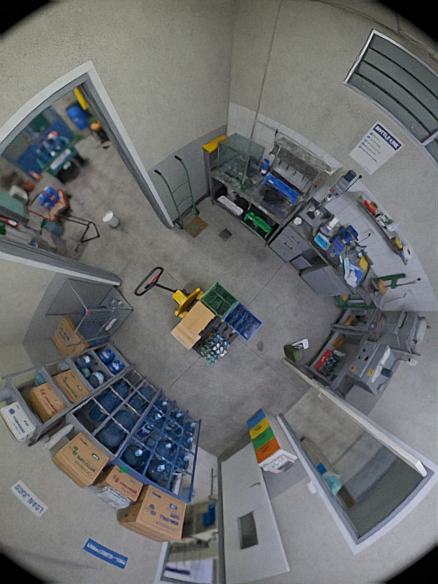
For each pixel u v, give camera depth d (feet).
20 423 1.400
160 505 1.952
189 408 6.993
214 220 7.898
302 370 7.142
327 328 7.336
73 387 3.596
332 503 1.540
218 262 7.681
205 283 7.588
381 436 1.424
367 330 4.736
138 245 7.801
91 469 1.907
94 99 1.246
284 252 6.775
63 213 5.327
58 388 2.976
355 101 1.245
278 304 7.477
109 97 1.397
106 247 7.819
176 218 7.556
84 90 1.016
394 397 2.732
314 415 6.836
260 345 7.299
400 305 4.381
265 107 2.847
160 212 6.191
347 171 2.989
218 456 6.632
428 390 1.776
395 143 1.338
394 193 2.266
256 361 7.225
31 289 3.061
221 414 6.952
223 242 7.777
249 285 7.570
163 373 7.182
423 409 1.594
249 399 7.029
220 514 2.950
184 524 5.064
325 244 4.787
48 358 4.198
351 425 6.623
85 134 8.912
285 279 7.591
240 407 6.987
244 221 7.216
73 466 1.648
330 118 2.040
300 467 3.451
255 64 1.619
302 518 1.601
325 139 2.667
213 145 4.632
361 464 6.018
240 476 4.401
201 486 6.298
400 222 2.512
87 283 5.224
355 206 3.677
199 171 5.816
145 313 7.466
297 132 3.048
